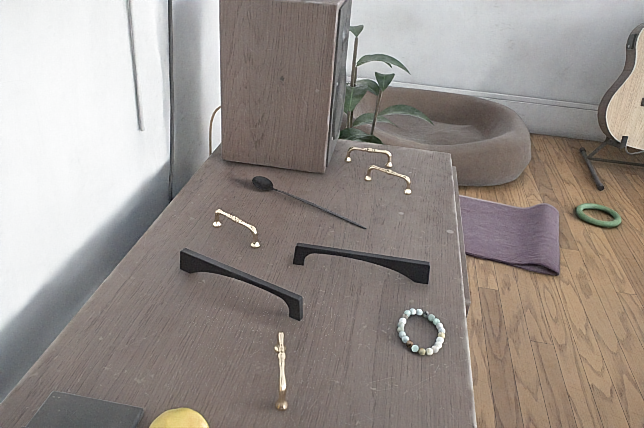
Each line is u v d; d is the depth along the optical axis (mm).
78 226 750
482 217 1919
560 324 1476
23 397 523
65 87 676
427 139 2355
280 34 865
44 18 619
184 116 1071
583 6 2421
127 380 549
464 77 2652
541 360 1354
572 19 2453
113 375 553
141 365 567
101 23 735
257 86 912
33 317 679
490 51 2576
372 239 803
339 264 744
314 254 760
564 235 1880
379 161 1040
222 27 875
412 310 659
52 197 682
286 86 903
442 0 2506
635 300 1590
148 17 865
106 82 769
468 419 535
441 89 2686
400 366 590
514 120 2292
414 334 634
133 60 837
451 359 604
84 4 690
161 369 564
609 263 1749
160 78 940
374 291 698
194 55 1077
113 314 630
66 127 690
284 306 662
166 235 776
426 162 1050
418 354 607
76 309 776
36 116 629
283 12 848
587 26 2456
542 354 1372
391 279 722
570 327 1468
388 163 1015
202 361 577
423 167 1030
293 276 714
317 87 895
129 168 874
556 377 1308
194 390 544
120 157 840
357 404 542
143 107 892
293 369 576
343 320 647
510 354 1365
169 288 676
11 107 586
